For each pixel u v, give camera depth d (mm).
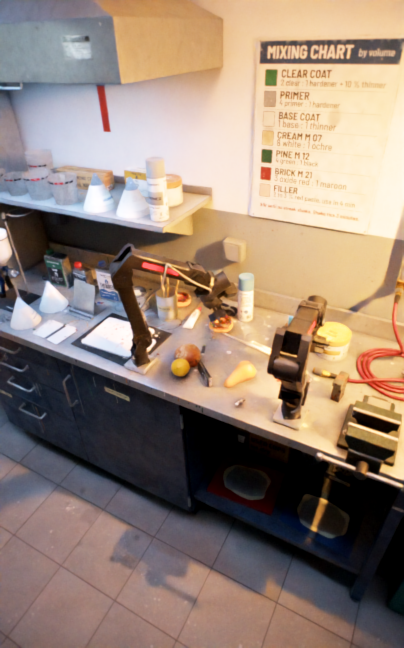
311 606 1645
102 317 1768
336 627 1584
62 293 1941
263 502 1768
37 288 1987
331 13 1143
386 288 1505
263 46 1258
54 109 1766
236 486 1834
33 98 1786
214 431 1855
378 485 1832
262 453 1975
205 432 1748
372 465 1064
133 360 1467
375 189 1332
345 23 1140
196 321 1724
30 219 2081
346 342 1452
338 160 1337
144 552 1839
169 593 1698
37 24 975
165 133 1584
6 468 2214
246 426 1288
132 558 1817
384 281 1494
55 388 1812
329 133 1306
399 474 1112
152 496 2061
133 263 1225
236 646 1544
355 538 1630
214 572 1760
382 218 1379
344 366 1472
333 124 1286
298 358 950
